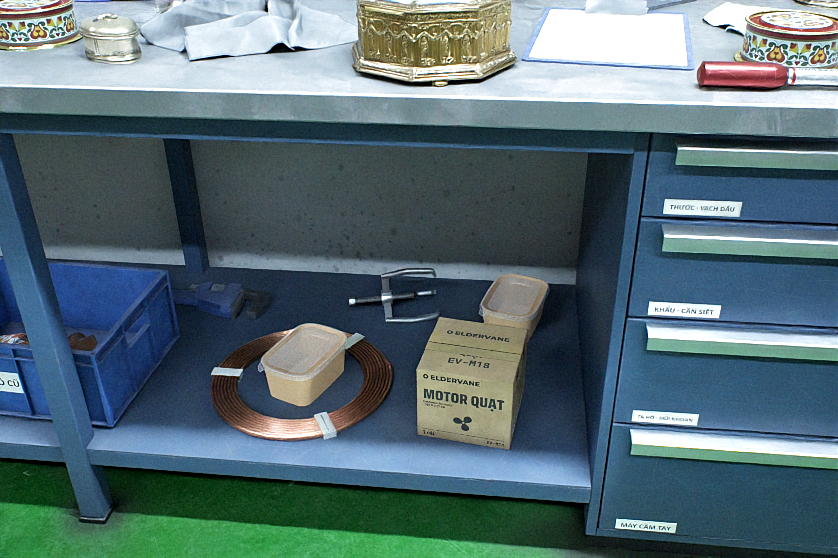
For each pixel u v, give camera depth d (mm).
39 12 1221
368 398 1585
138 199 2026
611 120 1018
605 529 1447
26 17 1216
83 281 1736
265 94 1054
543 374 1662
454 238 1976
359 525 1564
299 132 1134
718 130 1008
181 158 1873
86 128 1170
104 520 1569
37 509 1609
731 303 1191
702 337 1192
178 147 1860
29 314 1342
